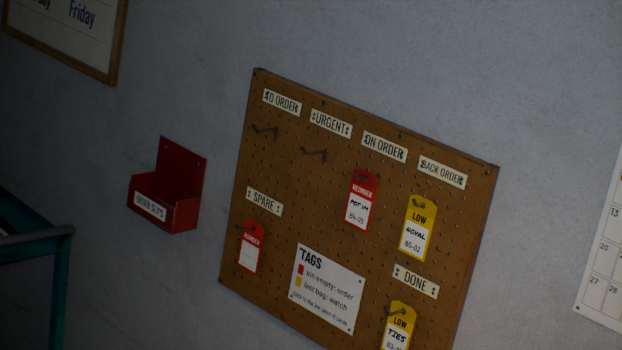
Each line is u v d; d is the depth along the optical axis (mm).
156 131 2145
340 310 1802
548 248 1518
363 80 1734
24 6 2450
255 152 1909
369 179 1673
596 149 1441
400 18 1662
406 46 1661
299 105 1810
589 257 1464
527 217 1539
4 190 2528
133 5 2152
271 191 1892
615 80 1405
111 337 2370
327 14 1772
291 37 1839
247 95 1937
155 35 2110
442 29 1607
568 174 1479
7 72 2566
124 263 2289
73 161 2386
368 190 1677
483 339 1623
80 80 2326
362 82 1736
